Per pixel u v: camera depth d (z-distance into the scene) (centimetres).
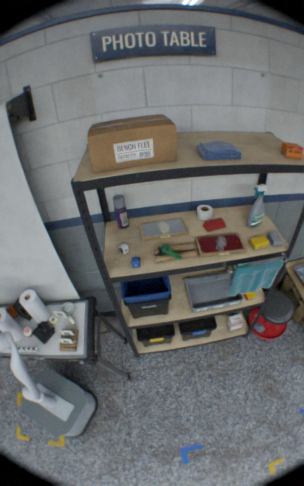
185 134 105.3
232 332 184.5
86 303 150.0
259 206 118.7
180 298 156.4
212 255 113.5
